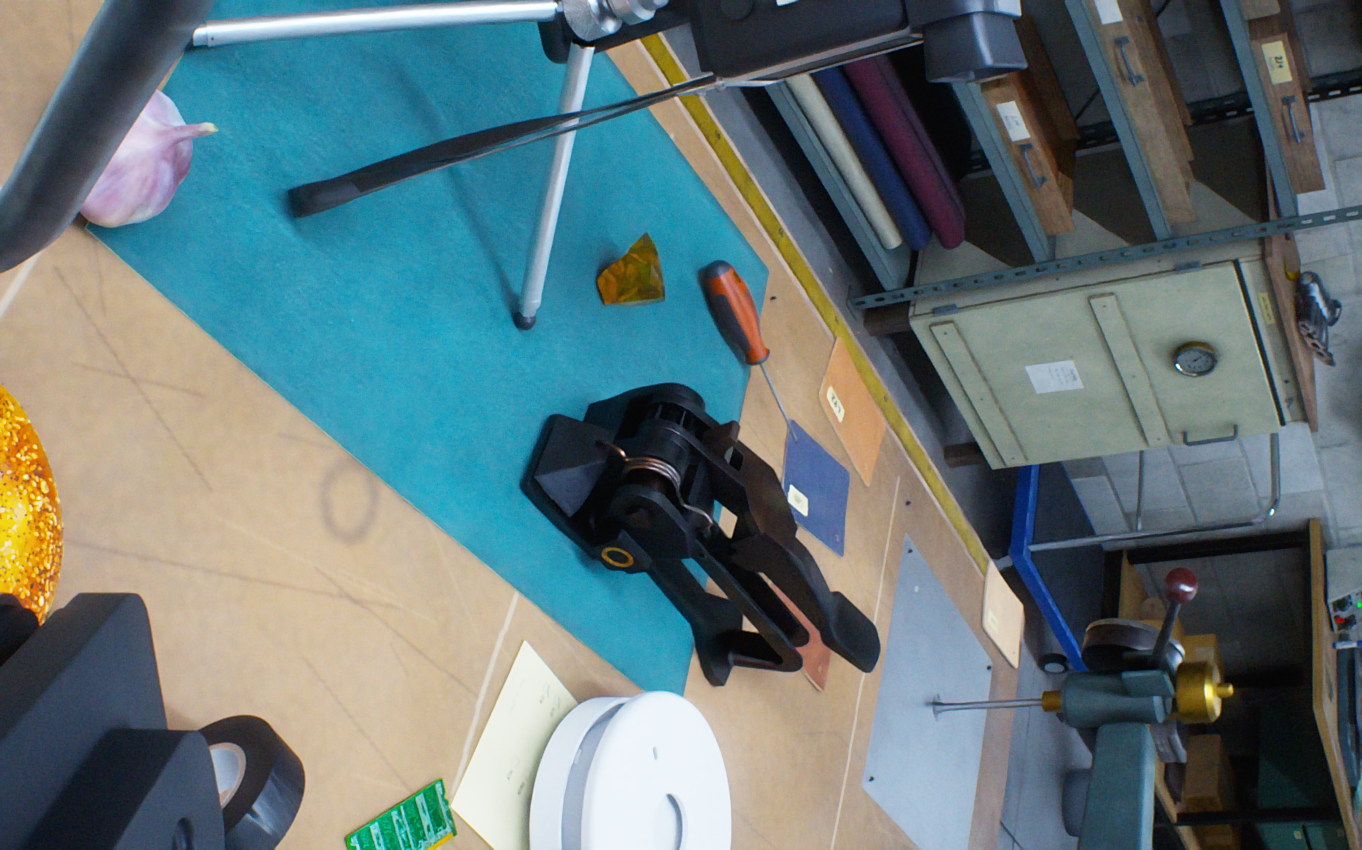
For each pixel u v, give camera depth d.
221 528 0.543
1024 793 3.907
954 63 0.500
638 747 0.691
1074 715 1.073
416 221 0.669
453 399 0.677
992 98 2.722
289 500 0.577
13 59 0.478
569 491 0.722
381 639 0.614
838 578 1.023
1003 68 0.541
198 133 0.477
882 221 3.037
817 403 1.030
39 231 0.113
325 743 0.575
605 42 0.645
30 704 0.091
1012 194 2.845
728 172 0.956
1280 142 2.590
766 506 0.752
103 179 0.475
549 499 0.721
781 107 2.808
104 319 0.505
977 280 3.179
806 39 0.524
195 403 0.540
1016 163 2.841
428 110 0.686
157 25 0.090
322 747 0.573
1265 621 4.708
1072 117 3.084
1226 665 5.012
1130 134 2.635
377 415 0.629
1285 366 3.035
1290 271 3.043
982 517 3.849
